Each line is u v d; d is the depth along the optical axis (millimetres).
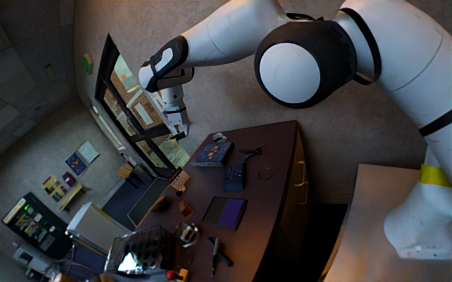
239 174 540
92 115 2979
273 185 445
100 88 1784
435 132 66
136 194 2714
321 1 321
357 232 266
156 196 2305
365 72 117
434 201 85
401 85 82
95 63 1260
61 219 1958
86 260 1426
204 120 1026
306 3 352
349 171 712
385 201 268
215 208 476
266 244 297
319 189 941
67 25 889
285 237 428
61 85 1787
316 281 551
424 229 99
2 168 1011
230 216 410
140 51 854
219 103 868
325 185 886
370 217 270
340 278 198
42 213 1443
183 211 494
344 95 499
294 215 504
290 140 579
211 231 402
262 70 146
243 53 224
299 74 117
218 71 728
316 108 609
